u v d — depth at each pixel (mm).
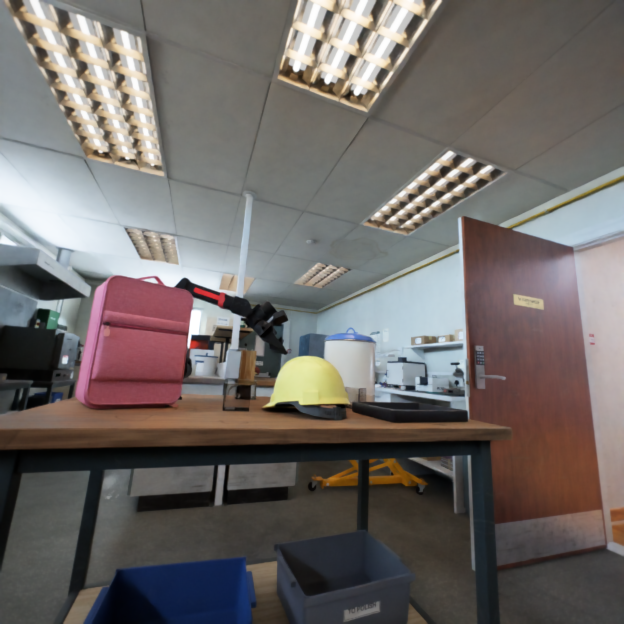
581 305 2320
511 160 2113
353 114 1817
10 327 3569
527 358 1963
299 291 5853
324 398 828
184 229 3485
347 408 1141
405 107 1748
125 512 2035
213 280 5459
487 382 1817
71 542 1667
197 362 2802
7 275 3541
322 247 3752
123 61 1672
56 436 535
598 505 1967
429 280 3796
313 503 2352
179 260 4507
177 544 1707
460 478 2385
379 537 1911
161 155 2264
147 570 965
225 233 3523
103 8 1347
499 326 1925
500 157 2091
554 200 2500
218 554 1638
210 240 3746
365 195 2620
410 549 1797
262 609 1019
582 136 1875
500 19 1299
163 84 1696
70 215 3307
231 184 2579
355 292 5643
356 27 1442
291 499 2401
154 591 958
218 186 2619
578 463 1967
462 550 1819
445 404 3283
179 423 650
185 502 2152
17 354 3551
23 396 3058
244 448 680
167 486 2128
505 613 1339
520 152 2035
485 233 2018
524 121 1793
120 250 4260
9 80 1726
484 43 1394
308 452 726
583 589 1530
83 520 1089
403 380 3458
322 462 3454
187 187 2661
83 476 2618
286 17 1361
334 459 745
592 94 1604
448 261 3532
